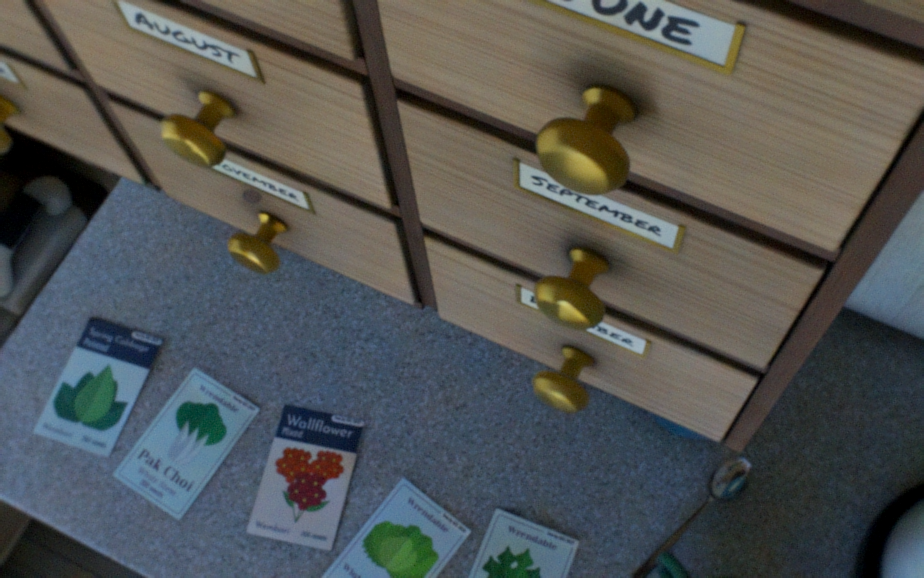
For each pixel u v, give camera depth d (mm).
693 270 451
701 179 388
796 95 323
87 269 999
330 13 407
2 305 1539
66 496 913
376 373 948
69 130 676
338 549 886
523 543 881
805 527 880
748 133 351
